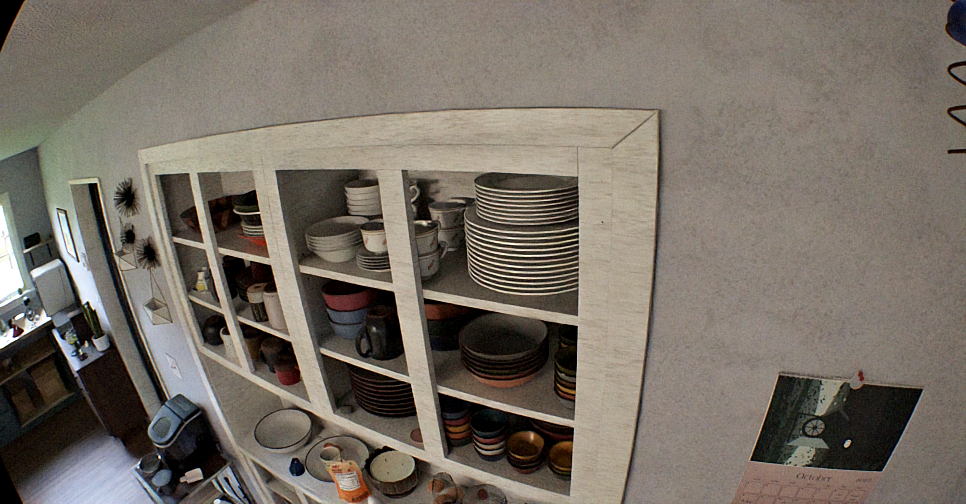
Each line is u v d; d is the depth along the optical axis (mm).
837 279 526
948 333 446
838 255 516
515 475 967
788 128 498
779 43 464
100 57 796
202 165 1092
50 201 2785
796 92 477
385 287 935
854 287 515
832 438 586
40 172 2861
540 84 632
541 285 805
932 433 489
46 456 2226
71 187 2070
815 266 537
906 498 537
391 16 693
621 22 549
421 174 1141
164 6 621
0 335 2394
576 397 792
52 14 384
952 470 473
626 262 650
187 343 1609
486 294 854
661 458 762
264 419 1787
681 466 748
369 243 951
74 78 889
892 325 497
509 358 887
